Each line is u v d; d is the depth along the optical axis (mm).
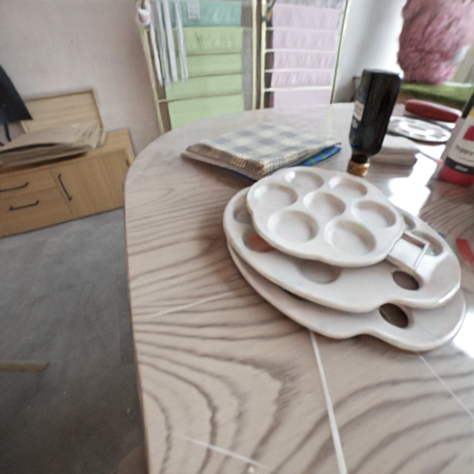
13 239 1342
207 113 1703
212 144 362
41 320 934
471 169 297
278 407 126
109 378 771
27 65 1233
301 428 117
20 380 753
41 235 1369
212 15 1325
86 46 1285
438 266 179
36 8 1121
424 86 1712
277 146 351
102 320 947
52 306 989
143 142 1781
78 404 703
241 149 344
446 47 1514
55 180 1297
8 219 1304
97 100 1483
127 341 881
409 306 163
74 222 1466
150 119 1699
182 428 118
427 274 174
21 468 589
